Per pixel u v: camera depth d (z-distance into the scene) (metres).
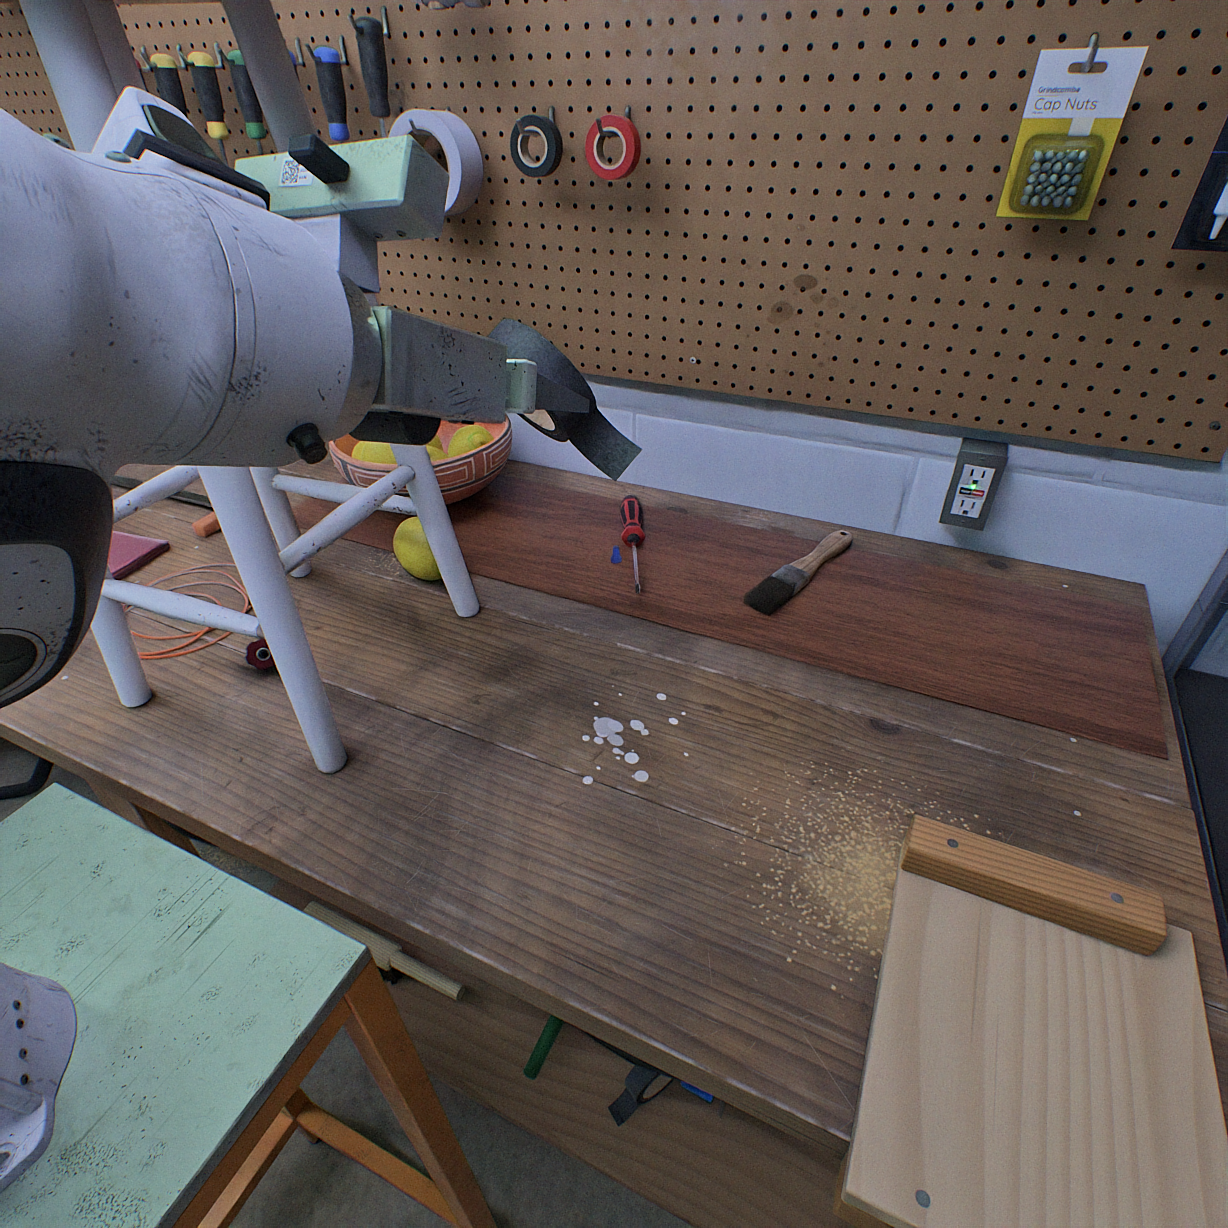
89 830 0.627
